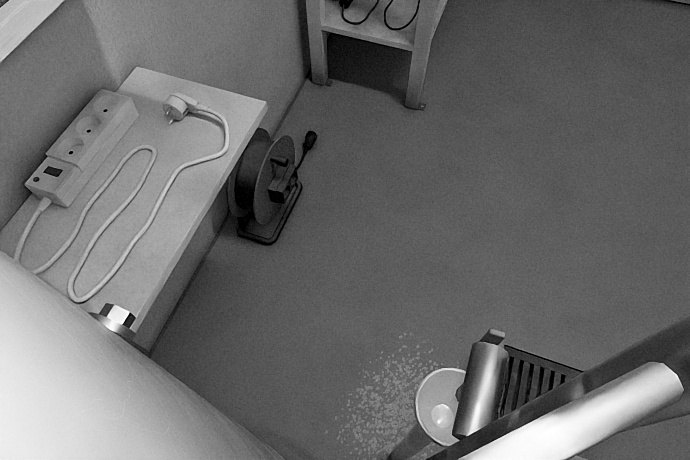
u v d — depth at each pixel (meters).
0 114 0.644
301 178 1.497
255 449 0.568
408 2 1.528
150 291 0.646
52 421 0.132
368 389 1.177
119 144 0.774
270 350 1.228
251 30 1.236
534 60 1.747
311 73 1.728
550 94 1.662
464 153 1.538
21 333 0.147
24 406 0.122
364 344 1.233
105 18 0.766
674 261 1.339
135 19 0.830
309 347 1.231
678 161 1.511
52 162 0.709
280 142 1.234
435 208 1.436
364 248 1.371
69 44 0.715
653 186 1.465
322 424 1.138
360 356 1.218
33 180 0.691
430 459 0.469
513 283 1.312
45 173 0.699
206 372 1.203
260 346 1.234
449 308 1.278
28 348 0.144
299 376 1.195
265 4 1.266
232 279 1.329
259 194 1.203
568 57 1.752
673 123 1.589
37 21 0.366
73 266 0.666
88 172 0.729
